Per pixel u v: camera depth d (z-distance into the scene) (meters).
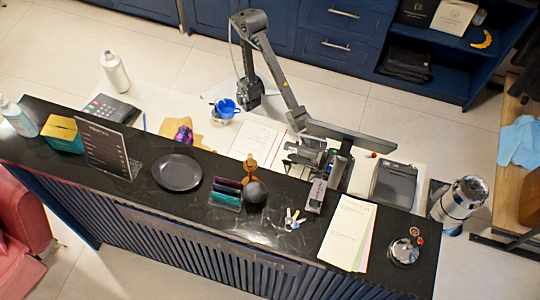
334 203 1.345
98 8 3.147
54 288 2.246
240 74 2.182
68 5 3.151
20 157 1.383
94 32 3.042
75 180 1.352
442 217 2.340
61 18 3.092
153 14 2.945
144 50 2.983
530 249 2.424
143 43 3.011
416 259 1.241
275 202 1.341
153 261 2.326
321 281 1.597
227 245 1.554
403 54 2.721
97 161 1.339
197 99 1.893
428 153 2.684
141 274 2.292
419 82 2.758
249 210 1.326
